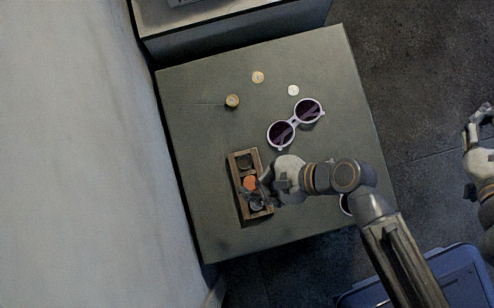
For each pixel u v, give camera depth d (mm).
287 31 1576
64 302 419
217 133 1398
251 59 1414
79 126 611
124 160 816
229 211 1381
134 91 1097
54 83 554
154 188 1026
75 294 449
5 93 412
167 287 877
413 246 946
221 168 1390
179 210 1306
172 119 1402
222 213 1381
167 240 1010
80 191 549
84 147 609
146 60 1451
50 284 402
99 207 605
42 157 462
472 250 1805
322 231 1376
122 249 656
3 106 402
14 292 337
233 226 1378
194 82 1410
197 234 1377
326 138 1396
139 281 696
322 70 1411
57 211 464
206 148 1395
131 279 658
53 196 464
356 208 1004
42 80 516
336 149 1393
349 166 1022
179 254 1110
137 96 1120
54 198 465
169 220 1103
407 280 924
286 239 1374
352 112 1401
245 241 1374
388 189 1384
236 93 1407
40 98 496
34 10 541
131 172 846
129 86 1049
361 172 1013
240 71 1412
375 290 1800
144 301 691
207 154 1394
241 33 1486
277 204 1147
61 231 460
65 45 637
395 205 1380
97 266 535
